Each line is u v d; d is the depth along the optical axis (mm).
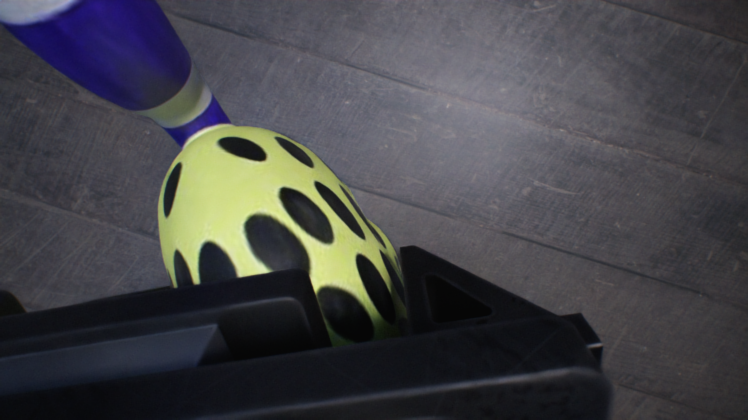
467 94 290
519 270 304
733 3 272
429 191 300
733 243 292
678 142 286
